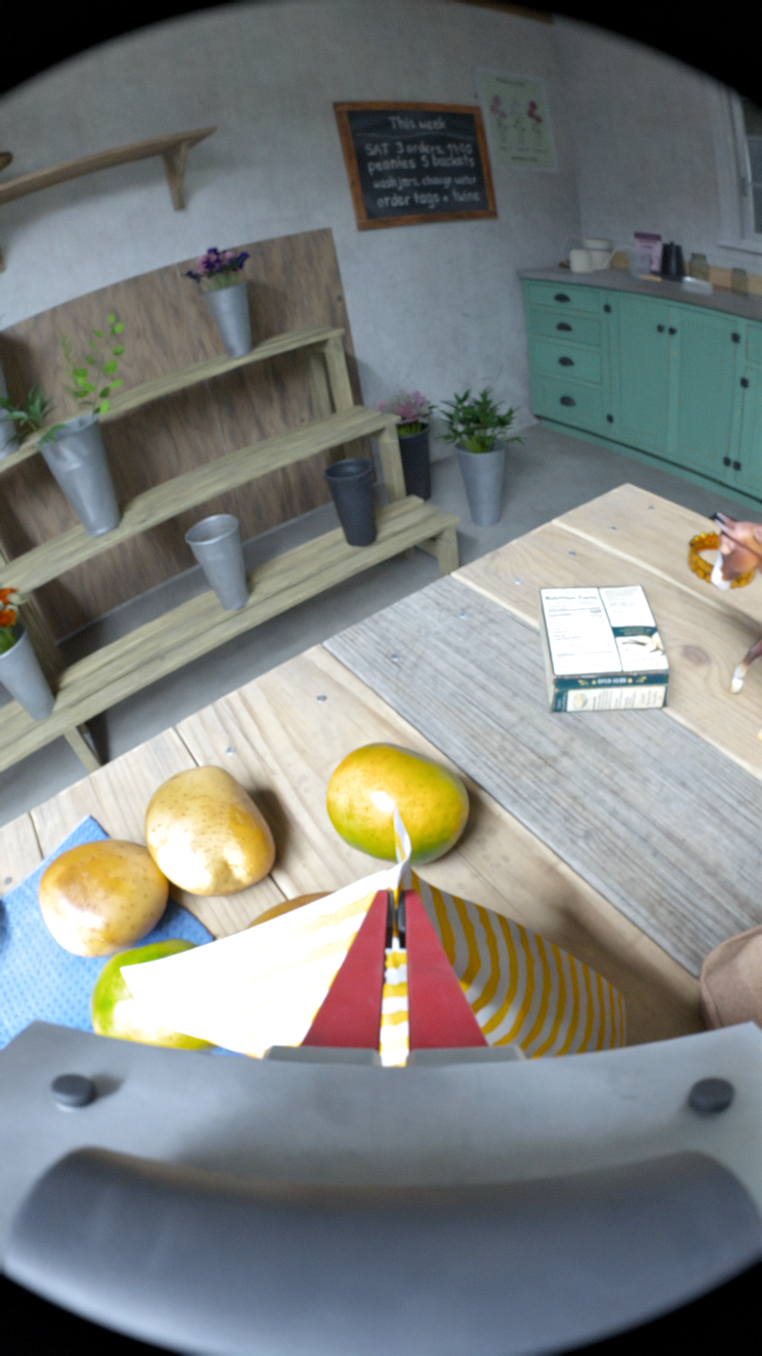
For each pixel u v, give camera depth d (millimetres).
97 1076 62
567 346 2572
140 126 1339
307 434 1934
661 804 363
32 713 1538
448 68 1677
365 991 115
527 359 2886
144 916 318
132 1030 234
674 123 1680
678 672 443
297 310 2115
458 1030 97
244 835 341
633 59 1524
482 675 475
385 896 182
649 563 551
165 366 1962
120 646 1740
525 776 399
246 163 1636
